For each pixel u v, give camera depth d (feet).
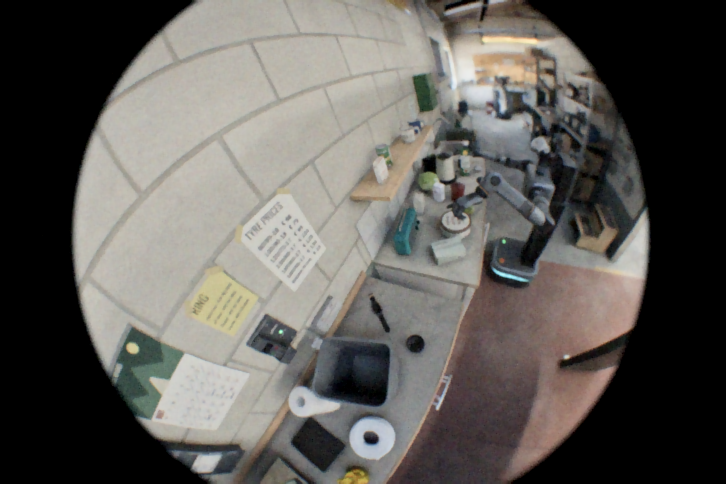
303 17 1.222
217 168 1.146
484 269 5.361
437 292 3.240
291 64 1.388
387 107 3.201
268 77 1.261
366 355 2.328
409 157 2.889
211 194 1.149
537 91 6.541
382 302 2.866
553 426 1.466
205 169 1.067
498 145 10.252
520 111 14.241
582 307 2.960
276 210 1.679
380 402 1.421
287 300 1.946
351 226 2.792
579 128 3.549
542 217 1.872
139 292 0.708
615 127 1.871
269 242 1.664
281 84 1.387
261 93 1.262
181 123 0.808
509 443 1.810
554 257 4.409
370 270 3.531
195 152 0.973
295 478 1.071
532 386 2.544
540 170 2.542
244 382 1.441
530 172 2.789
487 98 15.546
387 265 3.345
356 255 3.031
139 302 0.701
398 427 1.533
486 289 4.904
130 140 0.525
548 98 7.014
